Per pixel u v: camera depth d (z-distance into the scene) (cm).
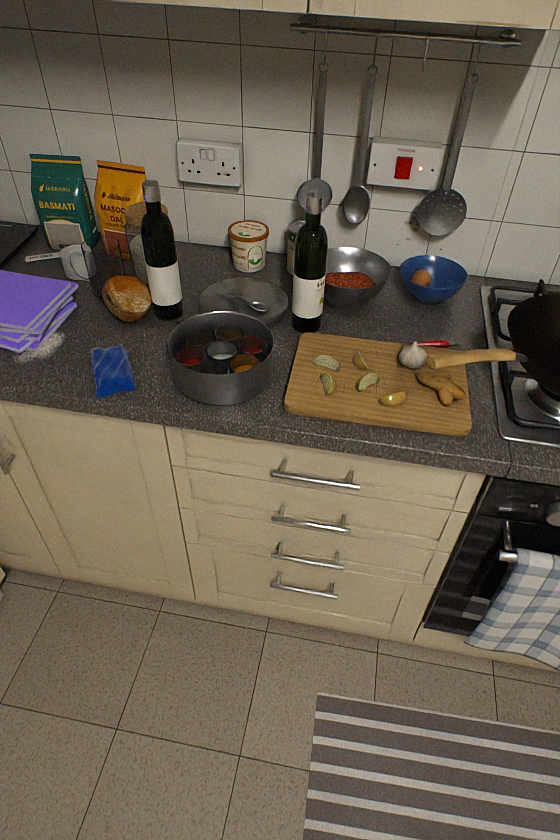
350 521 114.9
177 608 166.6
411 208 125.4
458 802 132.8
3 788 132.8
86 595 168.7
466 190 120.5
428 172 115.1
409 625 140.2
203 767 137.1
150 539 135.0
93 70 117.3
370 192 124.5
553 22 73.7
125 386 100.1
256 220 134.2
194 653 157.1
